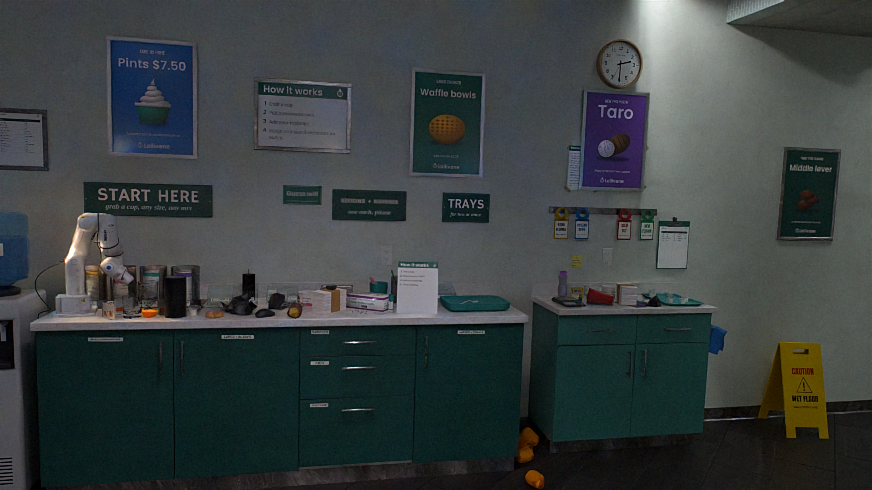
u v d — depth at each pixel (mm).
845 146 4269
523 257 3855
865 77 4246
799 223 4243
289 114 3462
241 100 3411
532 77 3747
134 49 3264
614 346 3584
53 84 3209
